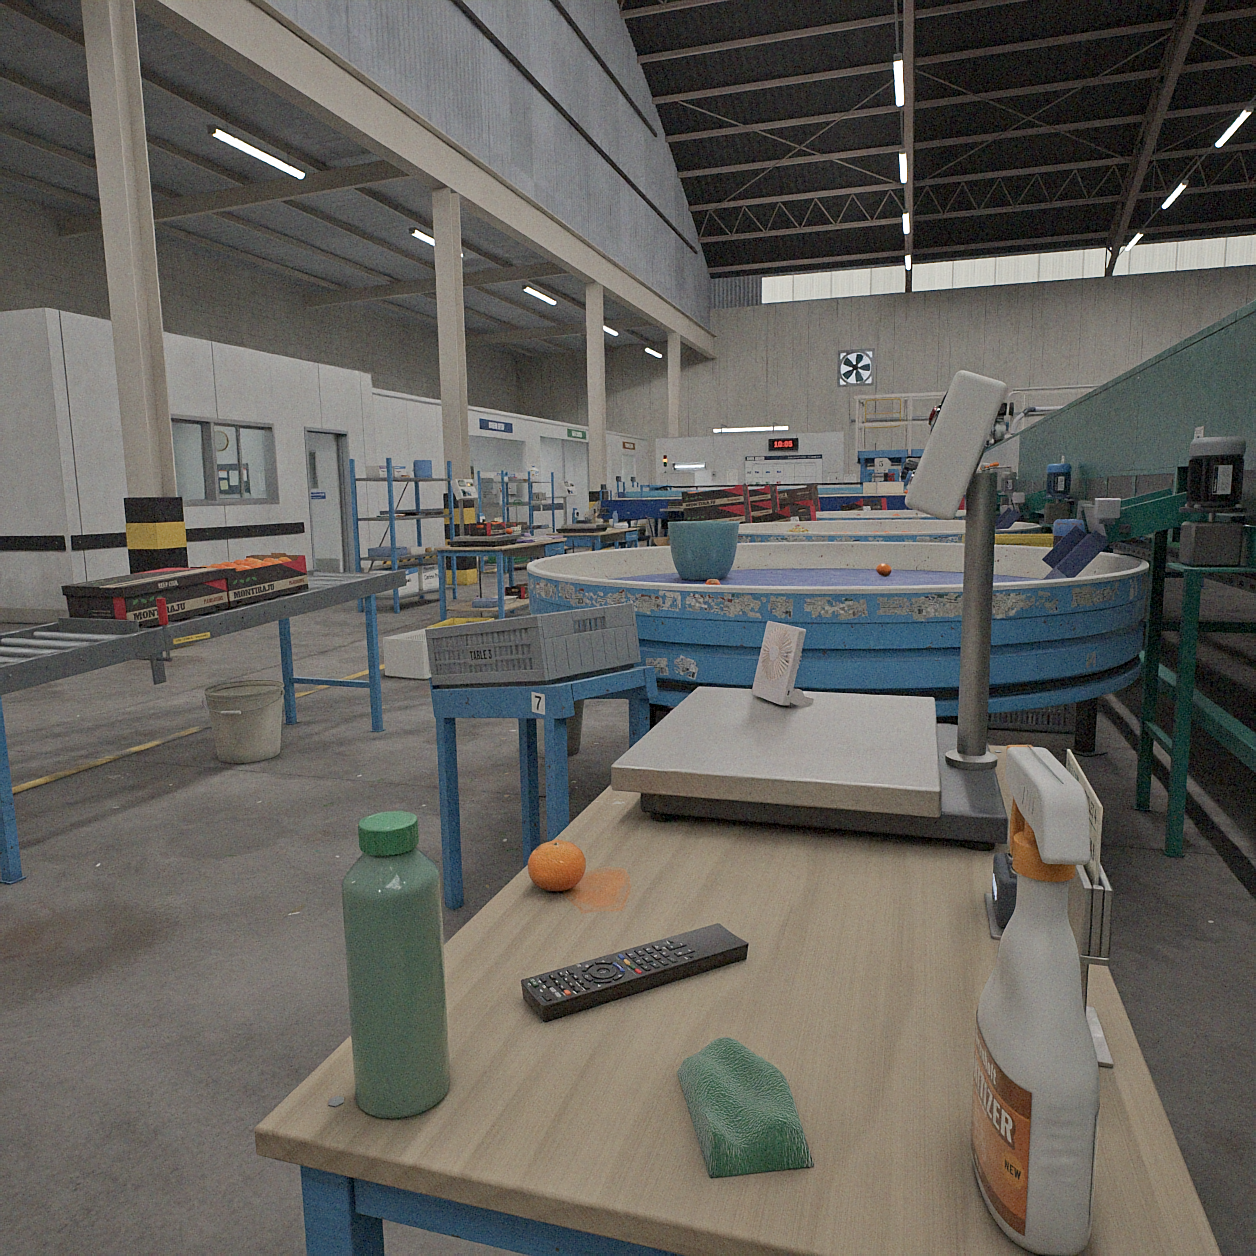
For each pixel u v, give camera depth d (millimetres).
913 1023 755
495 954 882
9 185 12536
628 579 3994
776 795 1133
